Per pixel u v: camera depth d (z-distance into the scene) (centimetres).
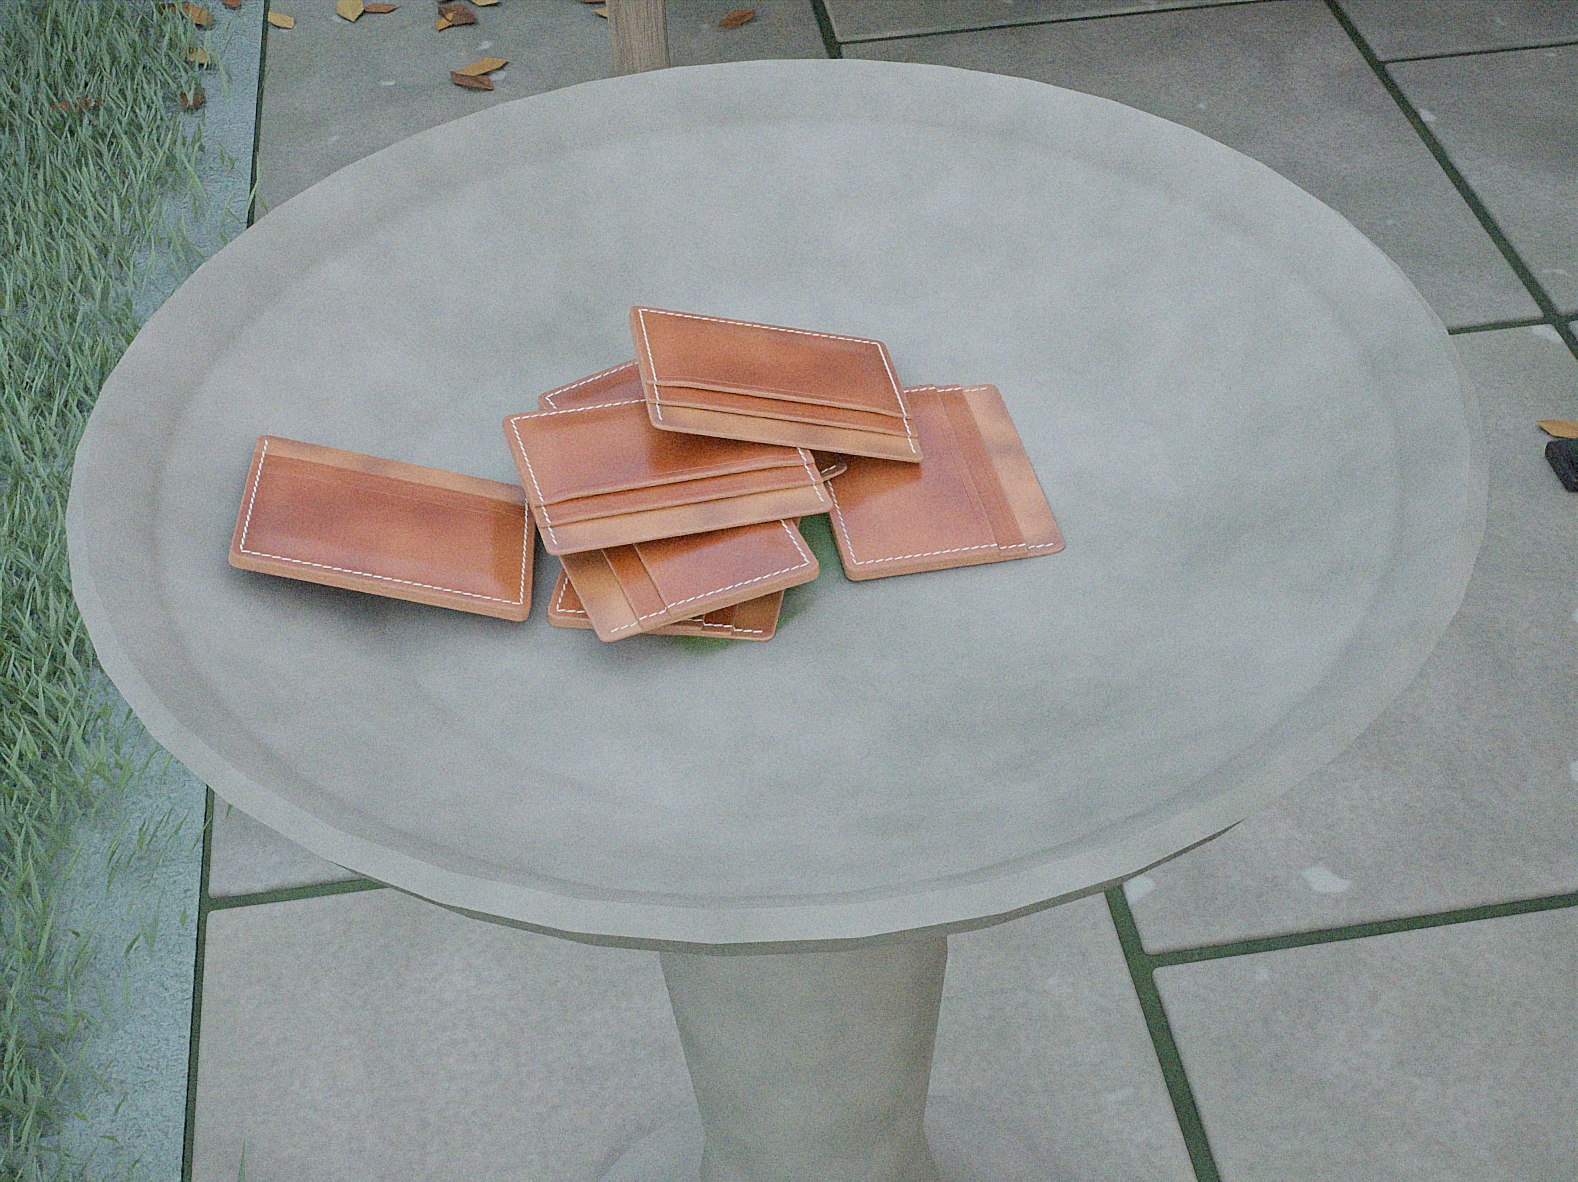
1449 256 194.6
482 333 89.2
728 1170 102.2
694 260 92.6
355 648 75.7
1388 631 68.1
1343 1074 131.1
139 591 72.5
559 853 65.7
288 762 67.6
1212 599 76.0
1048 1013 135.4
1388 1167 126.2
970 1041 134.1
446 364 87.9
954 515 80.4
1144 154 90.2
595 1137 130.0
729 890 63.6
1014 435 84.6
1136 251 88.8
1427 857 143.4
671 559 77.2
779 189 93.7
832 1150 97.7
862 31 229.3
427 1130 130.8
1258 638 72.5
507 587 77.6
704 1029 93.6
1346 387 80.3
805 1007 90.6
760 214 93.4
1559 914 139.4
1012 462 83.4
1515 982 135.6
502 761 72.1
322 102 222.6
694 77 94.8
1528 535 166.5
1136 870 61.3
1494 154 206.8
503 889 61.1
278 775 65.9
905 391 86.3
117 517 74.9
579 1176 128.1
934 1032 98.7
